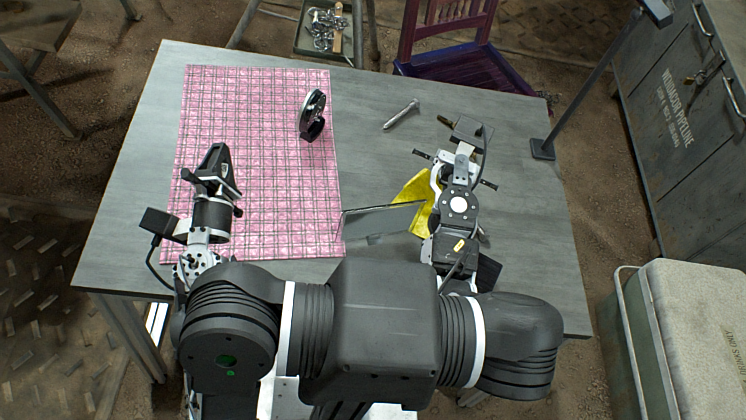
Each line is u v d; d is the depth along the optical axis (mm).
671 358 1544
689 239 1943
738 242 1821
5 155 1916
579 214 2238
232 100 1256
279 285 550
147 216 759
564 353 1880
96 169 1951
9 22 1806
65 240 1779
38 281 1690
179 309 723
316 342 514
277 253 1062
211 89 1263
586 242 2164
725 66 1890
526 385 556
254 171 1158
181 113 1209
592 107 2624
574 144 2460
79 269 977
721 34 1948
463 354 537
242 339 495
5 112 2015
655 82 2297
